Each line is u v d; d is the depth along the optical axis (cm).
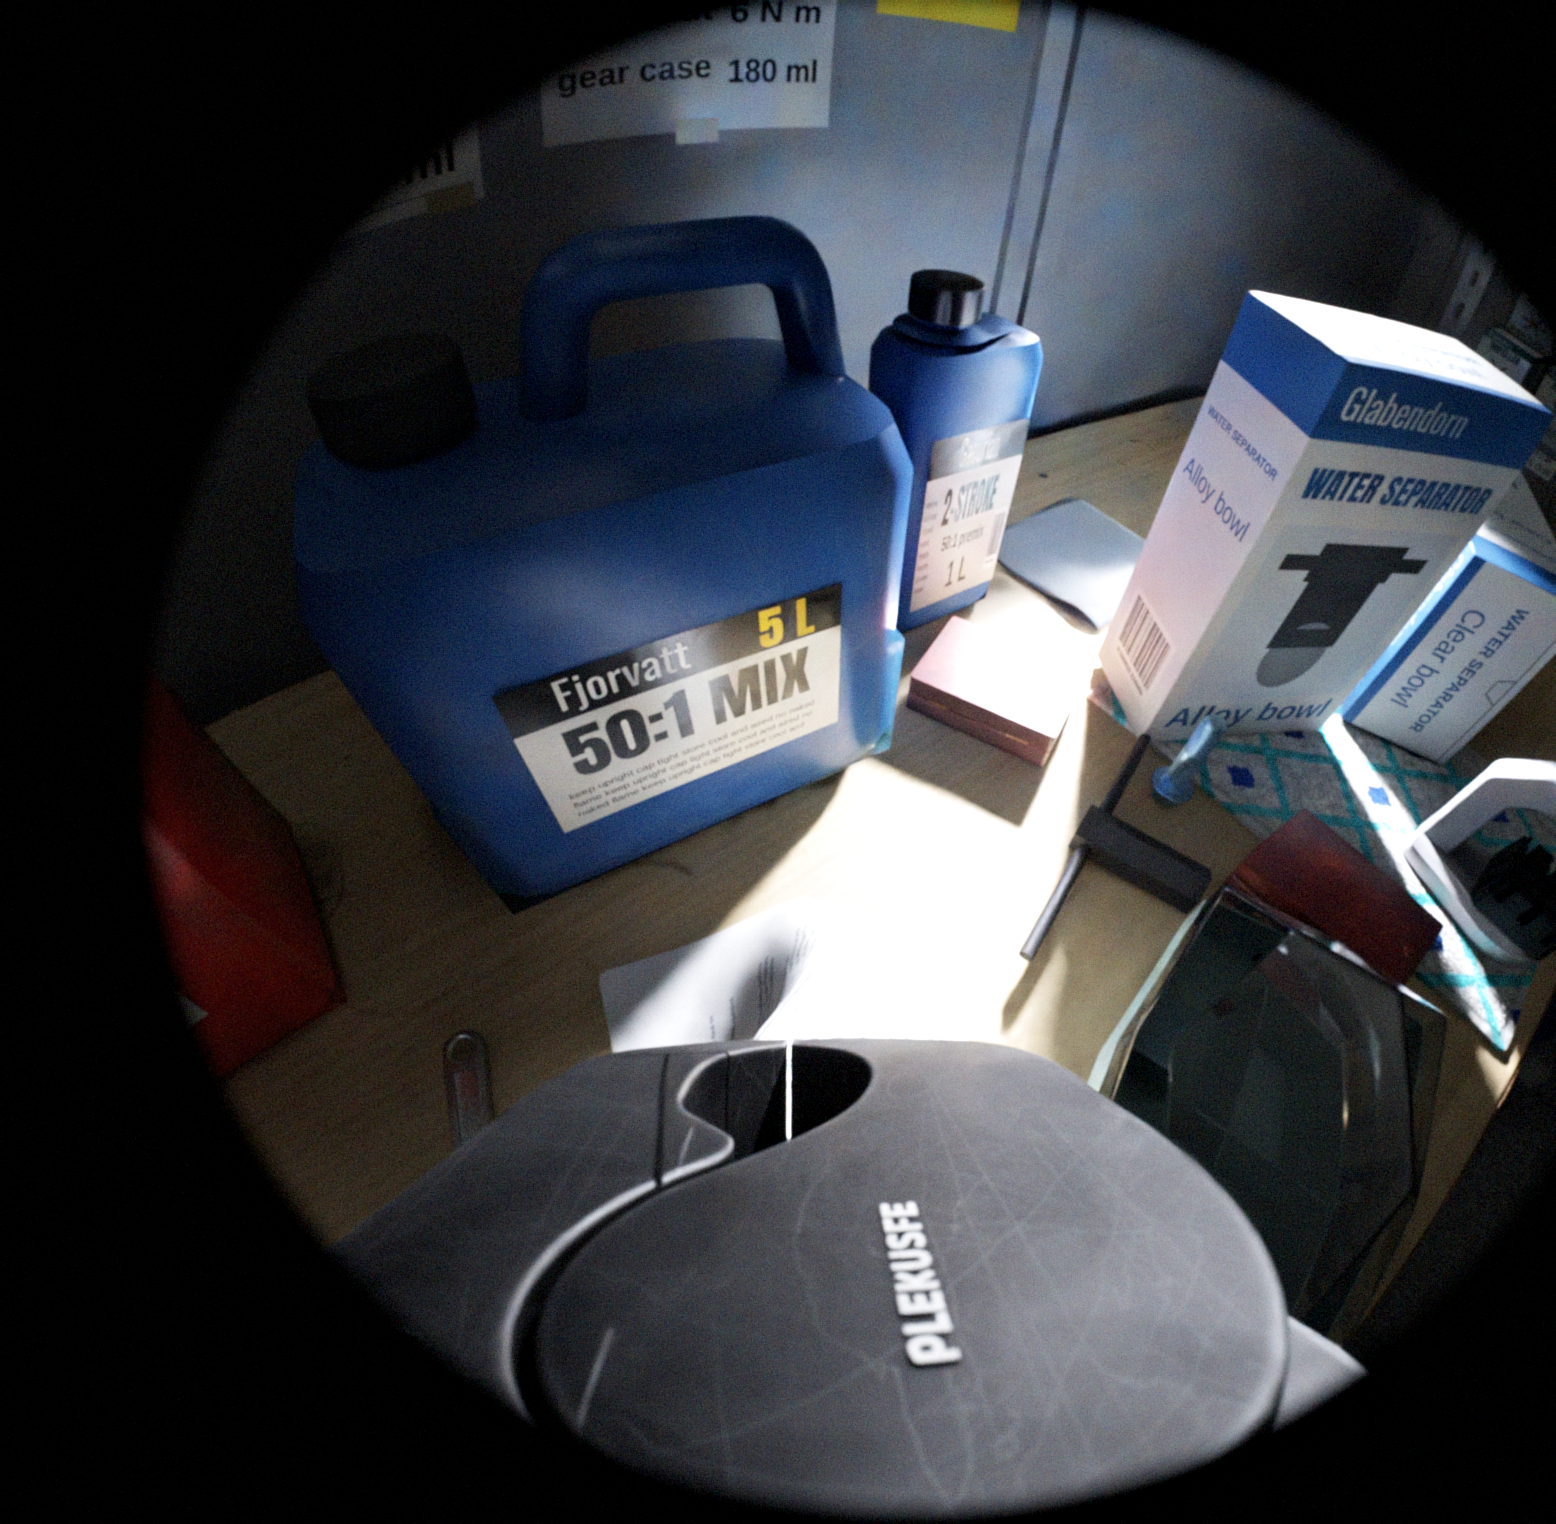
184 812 20.5
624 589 22.6
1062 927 36.0
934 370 34.1
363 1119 26.1
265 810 29.6
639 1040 30.0
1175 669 39.4
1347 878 35.0
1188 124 56.8
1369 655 40.8
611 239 19.5
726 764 32.6
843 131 41.6
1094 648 50.5
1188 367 86.3
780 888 35.7
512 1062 28.7
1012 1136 5.8
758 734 32.3
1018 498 62.9
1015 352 36.2
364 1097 26.7
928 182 47.9
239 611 38.2
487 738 23.7
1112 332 72.7
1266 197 70.8
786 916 32.2
